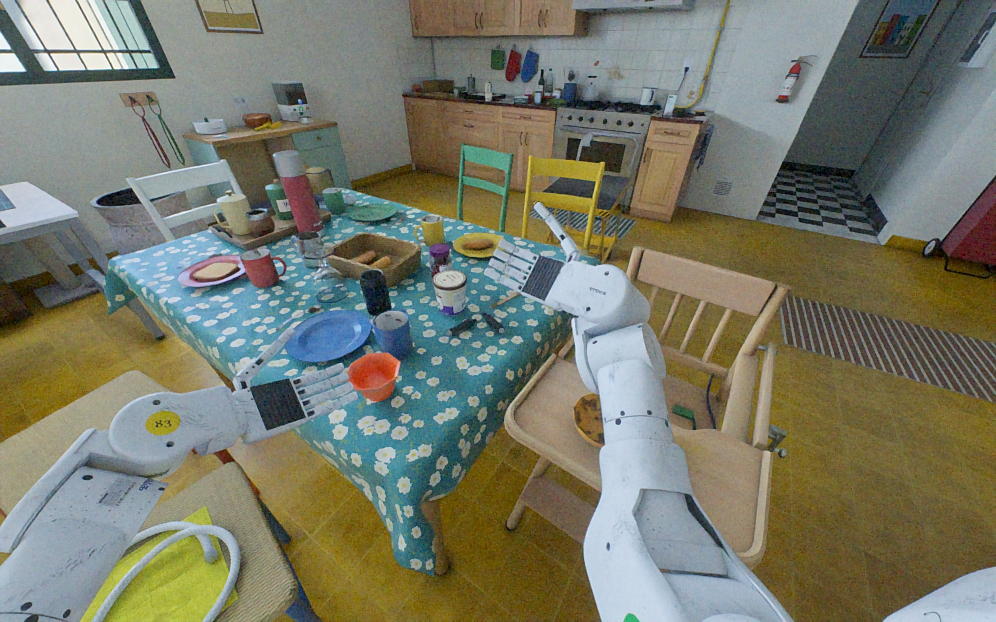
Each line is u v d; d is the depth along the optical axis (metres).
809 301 2.372
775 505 1.306
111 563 0.340
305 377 0.598
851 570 1.144
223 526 0.811
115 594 0.697
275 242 1.315
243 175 3.169
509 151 3.921
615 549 0.316
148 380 1.163
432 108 4.192
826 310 2.289
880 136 4.301
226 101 2.919
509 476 1.386
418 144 4.579
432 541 0.629
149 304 1.081
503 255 0.649
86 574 0.320
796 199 4.030
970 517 1.278
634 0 2.801
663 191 3.275
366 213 1.538
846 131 4.564
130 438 0.378
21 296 2.346
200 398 0.442
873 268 2.752
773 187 4.381
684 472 0.364
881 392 1.746
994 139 2.501
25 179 2.217
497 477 1.382
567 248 0.589
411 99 4.281
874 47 4.101
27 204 1.650
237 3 2.766
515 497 1.321
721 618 0.257
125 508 0.359
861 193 4.180
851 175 4.733
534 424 0.698
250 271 1.026
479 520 1.256
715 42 2.997
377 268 1.025
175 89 2.644
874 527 1.248
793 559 1.167
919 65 3.939
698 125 2.885
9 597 0.284
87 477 0.358
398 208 1.597
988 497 1.337
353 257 1.210
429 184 4.358
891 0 3.879
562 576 1.124
